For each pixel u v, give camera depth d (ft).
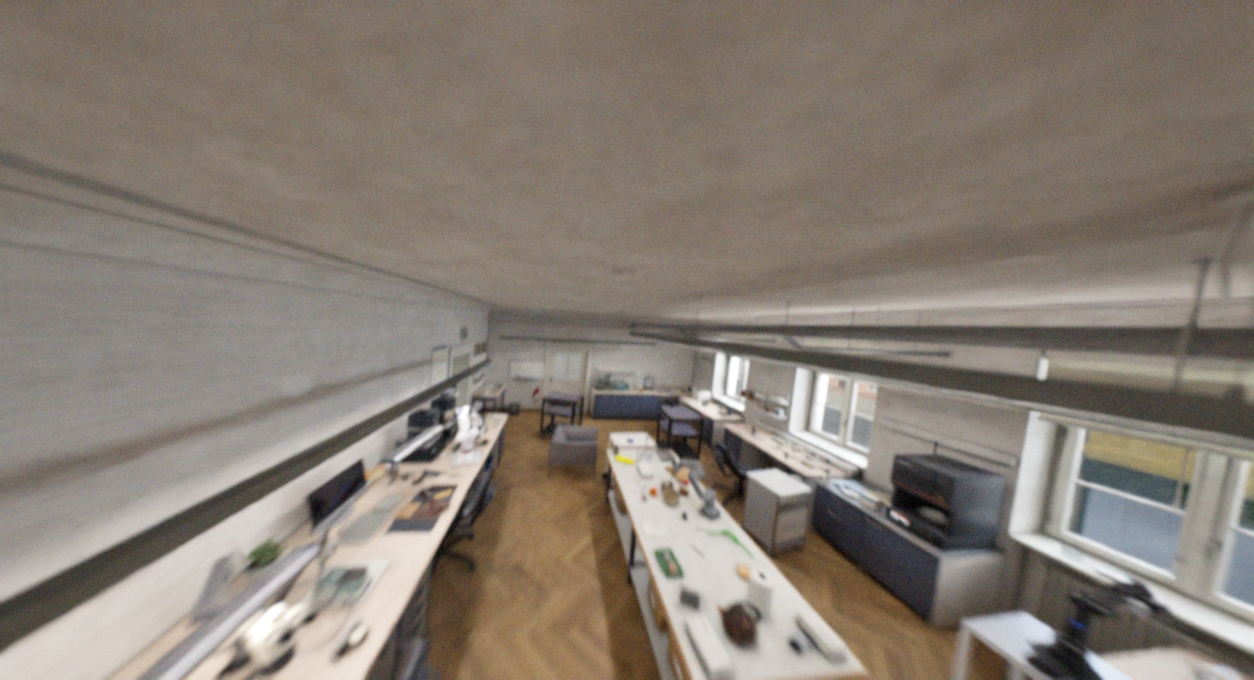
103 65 1.144
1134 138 1.251
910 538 7.632
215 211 2.839
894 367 3.101
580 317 23.092
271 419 5.598
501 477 13.123
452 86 1.159
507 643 6.380
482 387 21.555
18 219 2.784
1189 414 1.650
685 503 8.424
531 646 6.345
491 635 6.525
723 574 6.024
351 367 7.683
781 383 15.080
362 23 0.926
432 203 2.362
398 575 5.375
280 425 5.795
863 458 11.548
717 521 7.697
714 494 7.875
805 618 4.965
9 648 1.701
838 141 1.367
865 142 1.364
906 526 7.949
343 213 2.709
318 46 1.014
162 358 3.973
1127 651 5.925
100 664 3.635
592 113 1.268
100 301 3.396
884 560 8.223
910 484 7.944
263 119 1.421
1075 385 2.018
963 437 8.298
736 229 2.601
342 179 2.018
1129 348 3.046
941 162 1.486
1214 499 5.519
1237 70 0.933
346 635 4.145
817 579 8.481
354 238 3.595
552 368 23.807
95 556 2.125
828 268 3.894
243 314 4.946
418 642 3.840
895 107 1.151
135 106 1.374
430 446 9.690
